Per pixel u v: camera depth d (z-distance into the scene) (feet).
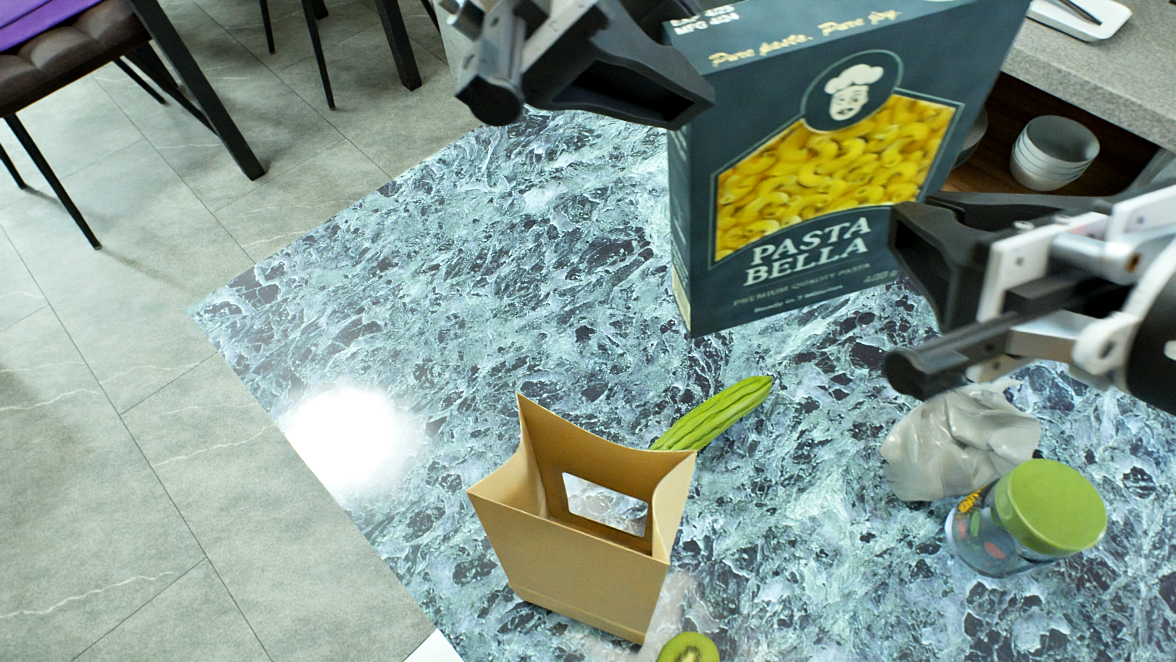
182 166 6.334
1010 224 0.782
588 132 2.995
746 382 2.166
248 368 2.329
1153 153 3.782
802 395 2.258
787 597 1.902
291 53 7.305
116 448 4.747
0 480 4.621
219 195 6.120
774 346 2.366
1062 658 1.811
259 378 2.307
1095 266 0.569
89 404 4.942
